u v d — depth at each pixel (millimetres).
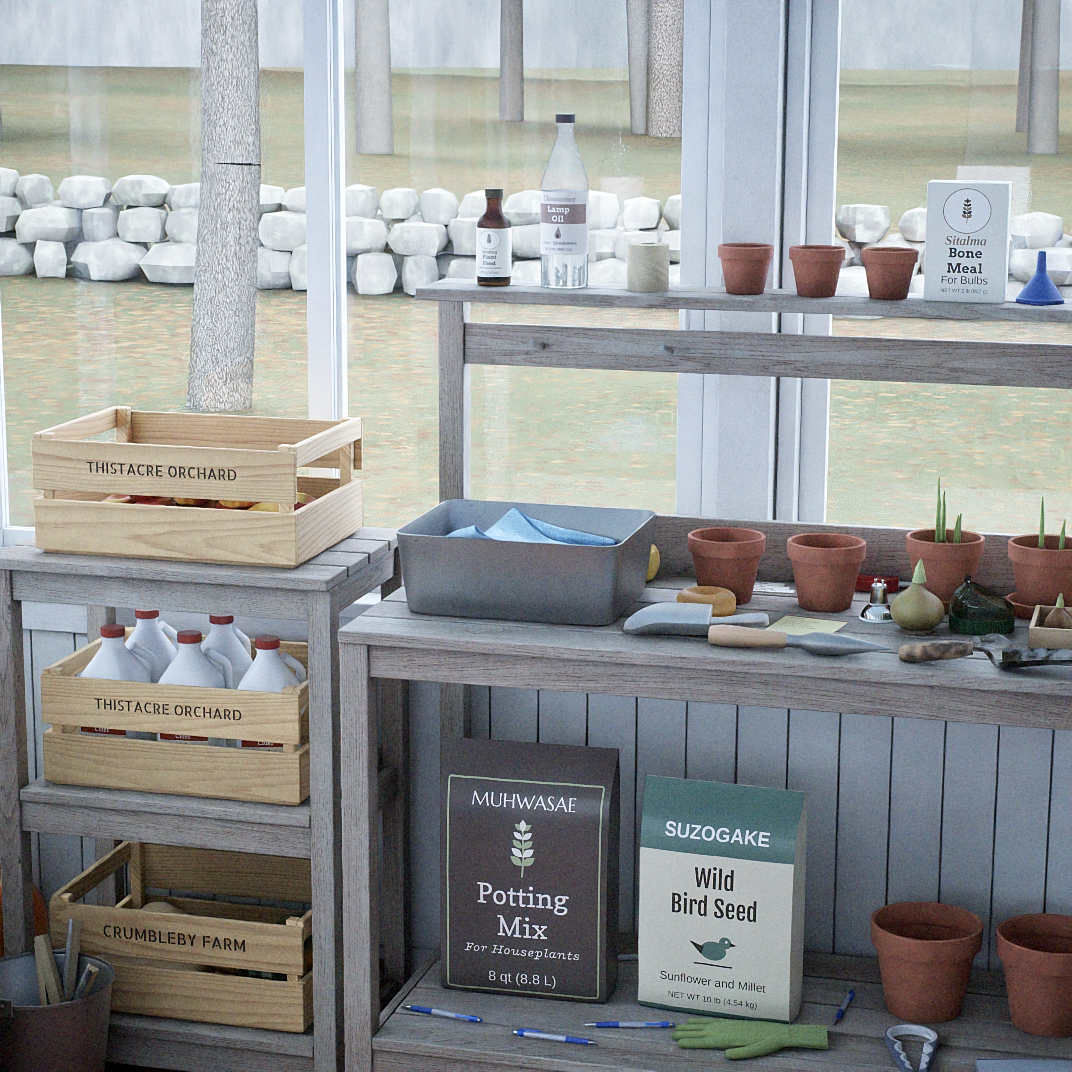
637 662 3529
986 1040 3780
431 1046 3753
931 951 3785
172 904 4323
